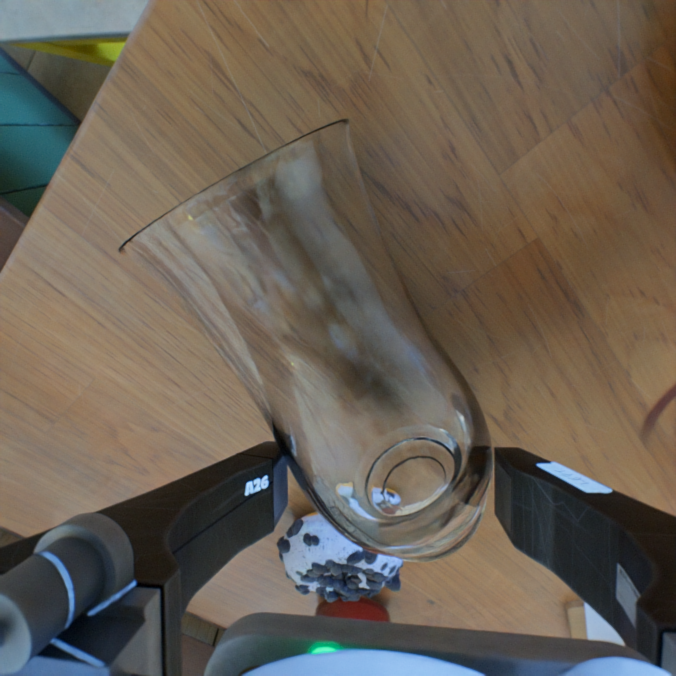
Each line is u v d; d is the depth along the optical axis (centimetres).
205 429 20.3
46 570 5.1
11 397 20.1
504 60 10.6
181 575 8.4
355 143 12.1
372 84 11.2
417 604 30.0
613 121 11.3
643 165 11.8
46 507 26.1
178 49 11.1
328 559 20.9
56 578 5.1
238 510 10.8
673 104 10.9
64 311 16.7
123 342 17.4
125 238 14.5
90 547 5.7
